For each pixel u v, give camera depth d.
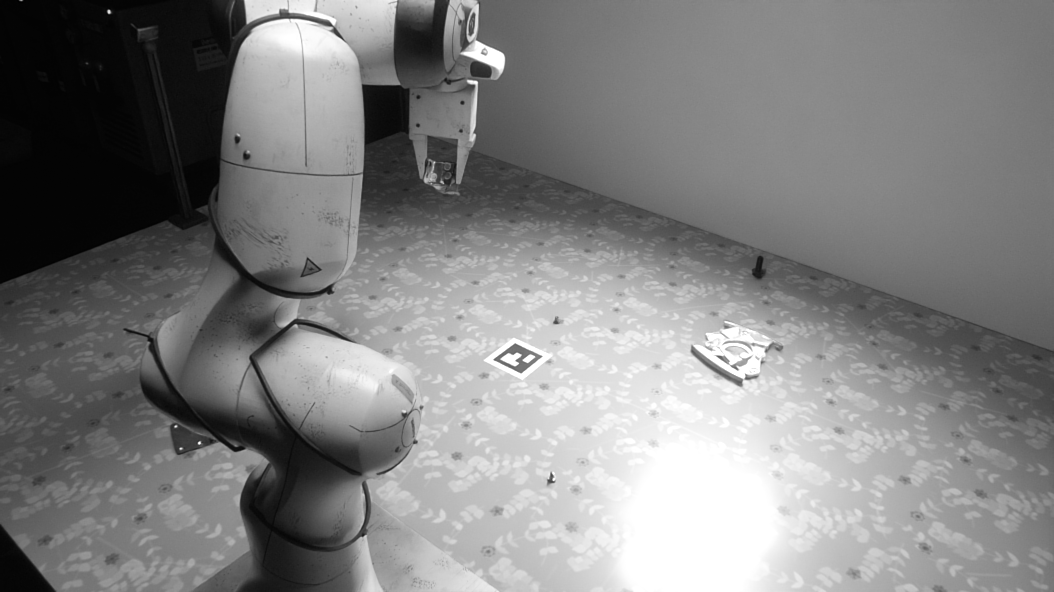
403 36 0.634
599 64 1.680
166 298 1.426
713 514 1.020
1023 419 1.186
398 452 0.628
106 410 1.167
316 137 0.582
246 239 0.594
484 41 1.856
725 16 1.461
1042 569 0.951
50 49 3.930
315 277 0.616
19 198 3.536
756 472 1.085
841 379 1.262
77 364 1.259
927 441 1.142
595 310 1.418
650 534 0.991
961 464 1.103
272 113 0.571
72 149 4.022
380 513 0.993
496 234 1.653
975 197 1.314
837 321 1.402
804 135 1.459
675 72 1.574
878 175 1.403
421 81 0.670
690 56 1.539
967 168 1.303
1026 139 1.230
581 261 1.565
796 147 1.479
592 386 1.237
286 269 0.599
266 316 0.655
